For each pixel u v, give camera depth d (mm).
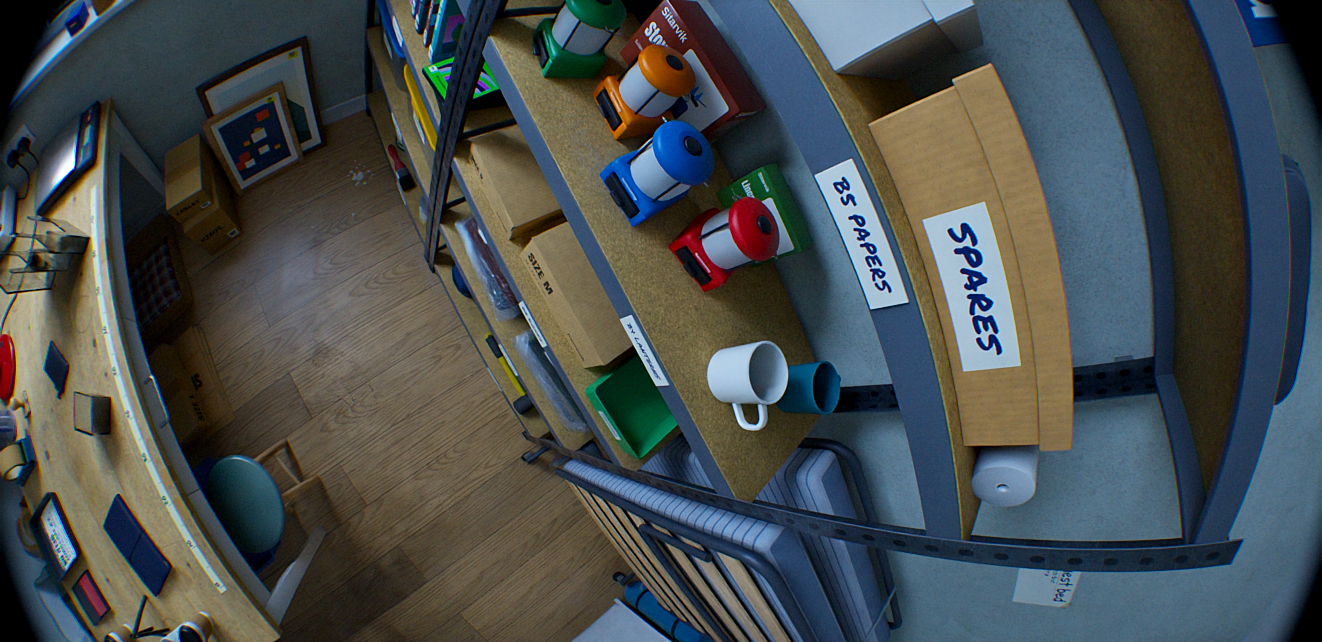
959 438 265
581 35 387
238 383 881
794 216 528
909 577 775
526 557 1445
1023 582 510
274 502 652
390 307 1275
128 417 269
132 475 254
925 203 221
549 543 1511
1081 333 326
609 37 413
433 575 1217
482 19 384
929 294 243
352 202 1198
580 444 1141
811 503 646
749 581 579
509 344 1058
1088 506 368
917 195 223
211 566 350
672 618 1358
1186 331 160
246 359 911
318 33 691
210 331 816
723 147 616
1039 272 175
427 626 1150
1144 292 233
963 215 204
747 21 204
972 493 293
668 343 502
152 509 277
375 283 1246
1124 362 270
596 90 469
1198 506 95
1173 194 138
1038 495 448
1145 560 118
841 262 574
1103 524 345
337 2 636
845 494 660
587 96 475
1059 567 193
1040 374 196
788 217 519
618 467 830
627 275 480
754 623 710
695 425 514
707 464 542
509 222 675
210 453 764
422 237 1263
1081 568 174
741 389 478
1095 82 186
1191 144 79
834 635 623
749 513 525
